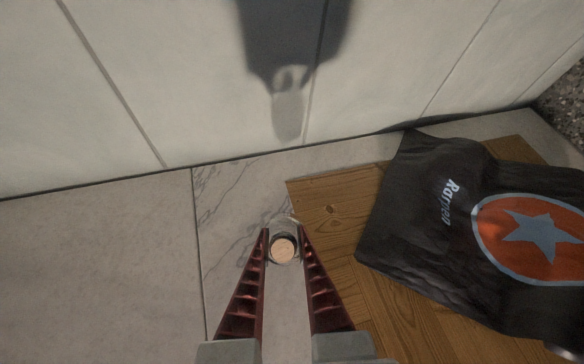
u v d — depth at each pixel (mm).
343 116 349
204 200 320
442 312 268
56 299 251
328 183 345
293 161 362
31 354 227
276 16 214
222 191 329
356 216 322
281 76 266
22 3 164
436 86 350
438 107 394
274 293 268
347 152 378
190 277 271
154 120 269
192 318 250
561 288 257
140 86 233
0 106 214
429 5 244
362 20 238
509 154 397
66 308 248
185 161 337
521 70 373
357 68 285
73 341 234
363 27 245
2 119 224
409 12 245
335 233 307
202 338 242
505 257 297
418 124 422
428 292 272
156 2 183
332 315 124
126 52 206
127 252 280
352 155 376
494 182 362
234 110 287
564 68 399
